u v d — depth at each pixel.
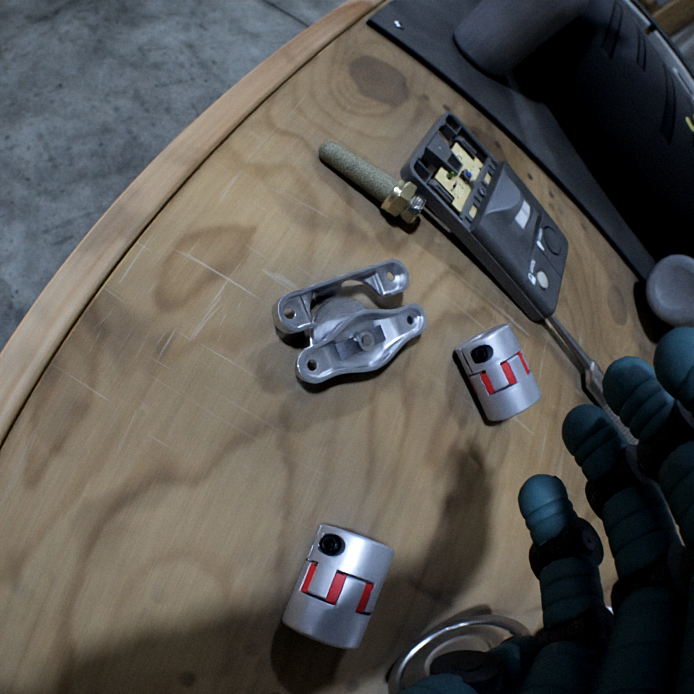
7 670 0.103
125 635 0.128
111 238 0.155
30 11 0.933
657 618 0.058
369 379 0.196
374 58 0.252
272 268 0.186
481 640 0.157
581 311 0.292
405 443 0.198
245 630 0.148
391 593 0.179
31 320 0.136
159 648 0.132
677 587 0.062
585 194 0.330
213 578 0.148
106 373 0.146
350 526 0.177
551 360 0.261
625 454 0.089
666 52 0.426
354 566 0.143
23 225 0.877
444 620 0.188
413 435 0.201
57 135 0.947
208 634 0.142
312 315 0.182
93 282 0.149
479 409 0.223
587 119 0.310
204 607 0.144
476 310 0.238
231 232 0.180
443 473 0.204
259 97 0.202
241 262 0.180
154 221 0.165
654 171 0.295
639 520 0.078
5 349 0.130
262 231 0.187
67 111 0.969
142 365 0.153
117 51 1.069
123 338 0.151
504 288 0.248
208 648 0.140
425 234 0.232
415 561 0.188
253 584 0.154
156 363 0.156
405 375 0.206
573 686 0.065
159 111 1.104
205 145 0.182
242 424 0.166
